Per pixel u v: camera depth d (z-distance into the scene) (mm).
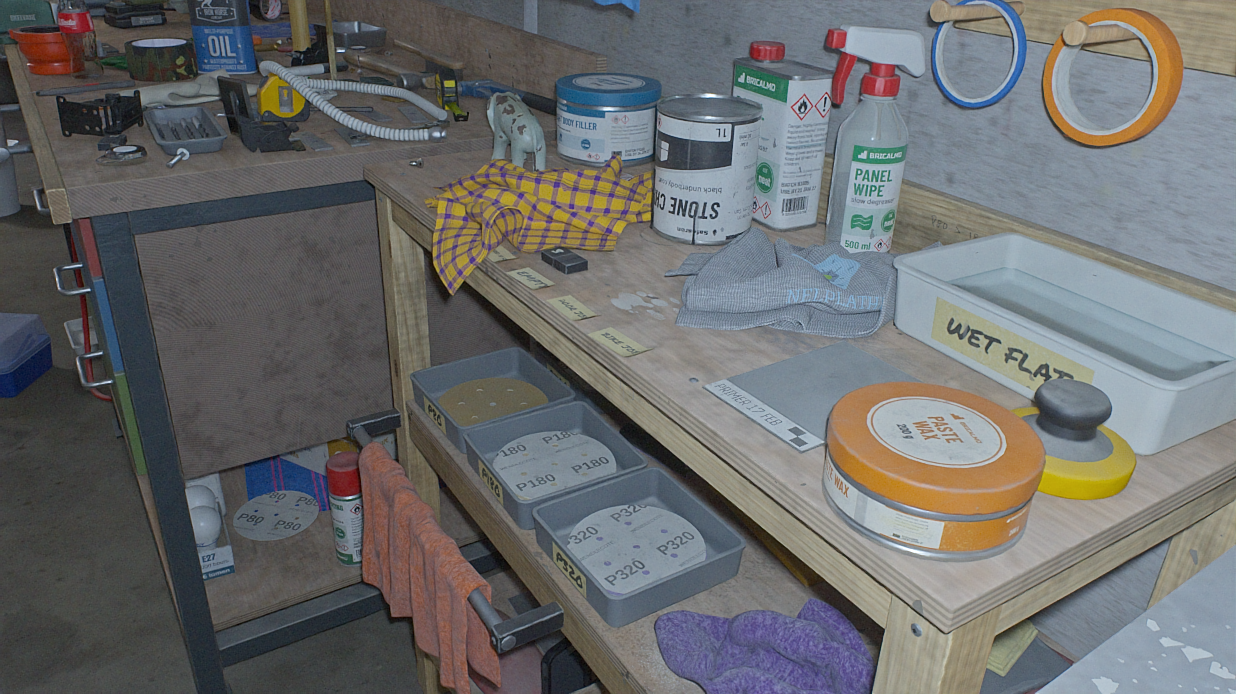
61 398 2406
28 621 1703
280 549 1659
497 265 909
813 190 1013
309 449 1848
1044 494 592
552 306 826
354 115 1436
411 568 1149
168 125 1338
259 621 1525
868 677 814
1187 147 729
